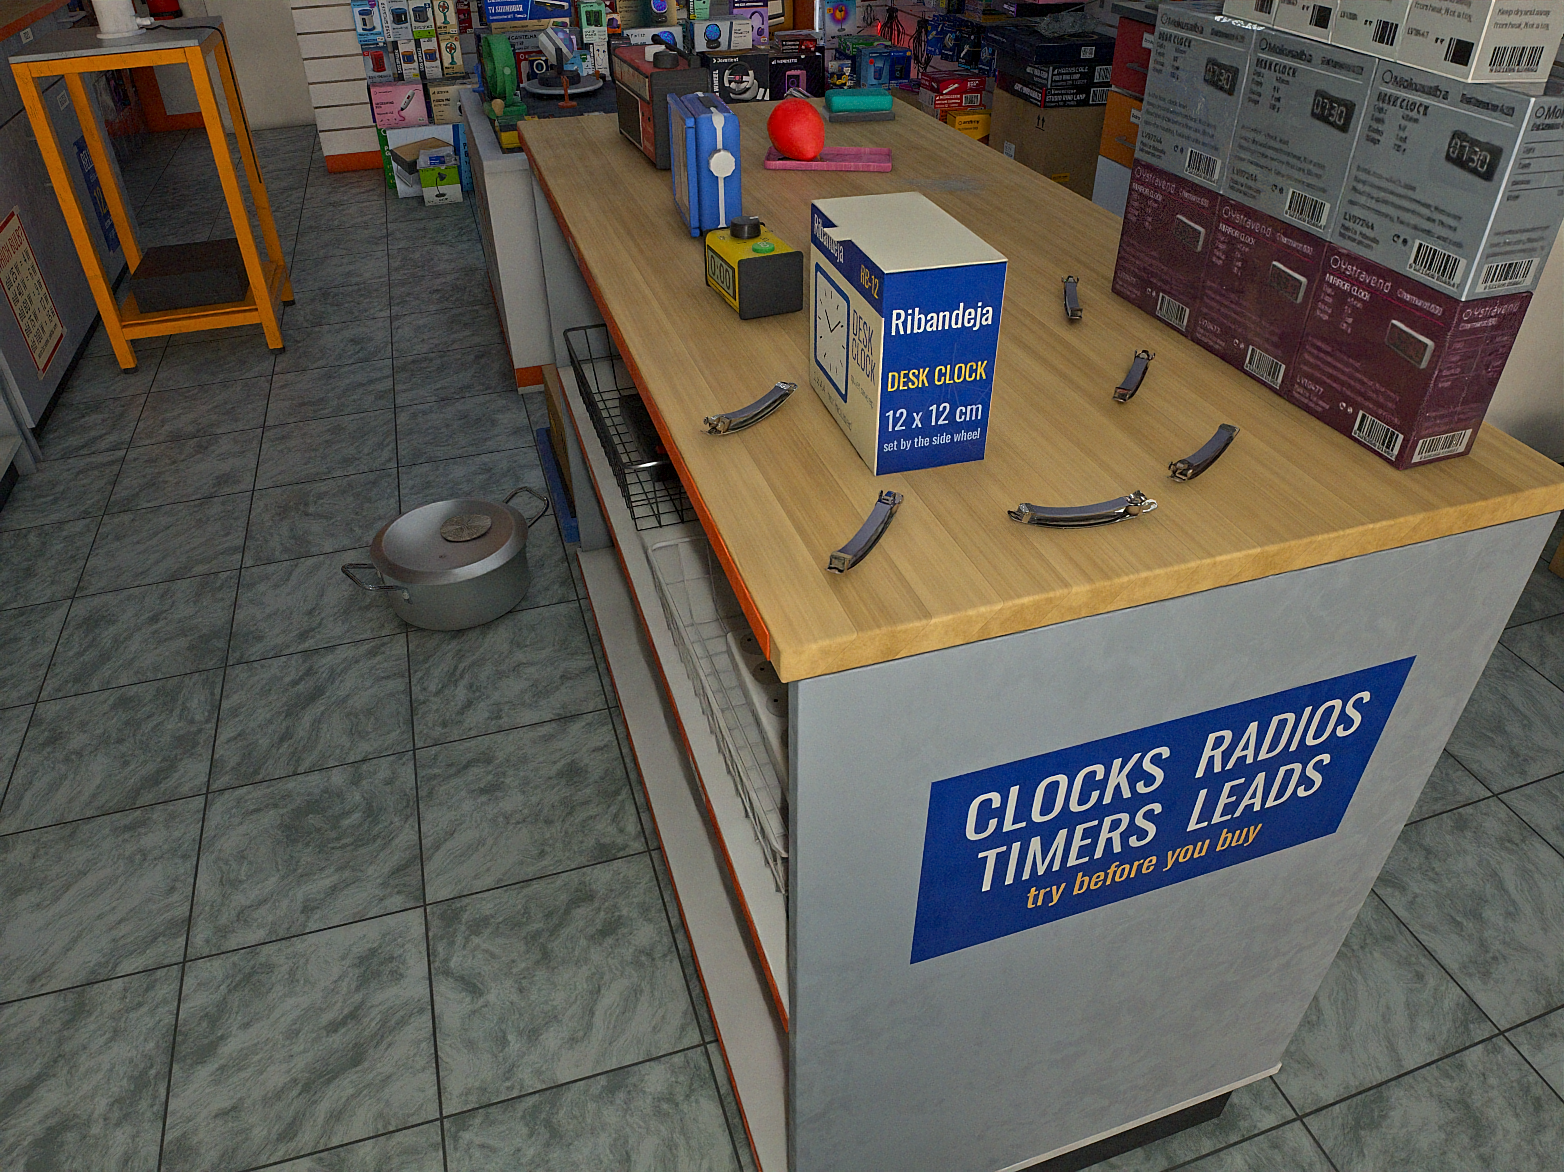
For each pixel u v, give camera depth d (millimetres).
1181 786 777
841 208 738
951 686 634
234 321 3010
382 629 2053
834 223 714
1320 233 751
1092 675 671
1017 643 631
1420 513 688
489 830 1649
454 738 1813
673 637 1189
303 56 4400
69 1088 1297
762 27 5110
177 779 1731
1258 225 806
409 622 2053
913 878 736
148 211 4287
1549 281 2067
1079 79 3689
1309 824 875
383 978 1436
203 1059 1334
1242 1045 1111
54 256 2861
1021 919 812
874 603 609
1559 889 1542
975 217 1183
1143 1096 1103
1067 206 1219
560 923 1511
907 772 667
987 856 748
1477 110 616
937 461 730
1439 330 676
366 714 1860
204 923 1503
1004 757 690
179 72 5321
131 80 5201
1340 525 675
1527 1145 1235
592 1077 1324
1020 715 671
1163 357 881
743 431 775
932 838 715
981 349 688
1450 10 606
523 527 2101
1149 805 778
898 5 4982
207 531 2334
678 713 1110
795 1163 938
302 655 1989
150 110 5371
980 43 4418
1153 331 925
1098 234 1138
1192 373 857
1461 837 1626
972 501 698
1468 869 1576
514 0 4177
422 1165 1232
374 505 2418
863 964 779
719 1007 1251
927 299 656
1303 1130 1260
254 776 1738
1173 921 896
